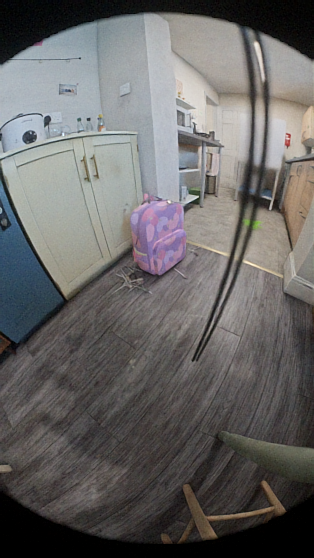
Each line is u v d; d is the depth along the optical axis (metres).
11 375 0.475
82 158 0.533
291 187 1.312
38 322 0.653
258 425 0.338
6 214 0.369
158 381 0.532
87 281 0.945
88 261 0.843
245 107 1.498
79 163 0.536
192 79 0.972
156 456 0.307
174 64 0.647
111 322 0.746
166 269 0.959
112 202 0.816
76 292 0.895
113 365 0.584
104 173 0.679
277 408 0.365
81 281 0.841
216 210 1.806
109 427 0.389
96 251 0.867
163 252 0.855
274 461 0.078
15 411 0.342
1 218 0.356
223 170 2.798
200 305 0.792
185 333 0.684
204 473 0.235
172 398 0.478
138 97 0.506
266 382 0.462
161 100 0.544
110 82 0.448
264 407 0.386
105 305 0.826
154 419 0.419
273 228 1.453
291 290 0.752
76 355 0.611
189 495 0.145
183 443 0.341
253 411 0.387
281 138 1.094
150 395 0.491
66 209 0.604
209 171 3.714
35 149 0.340
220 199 2.210
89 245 0.807
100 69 0.356
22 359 0.557
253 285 0.862
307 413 0.292
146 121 0.618
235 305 0.771
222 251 1.132
